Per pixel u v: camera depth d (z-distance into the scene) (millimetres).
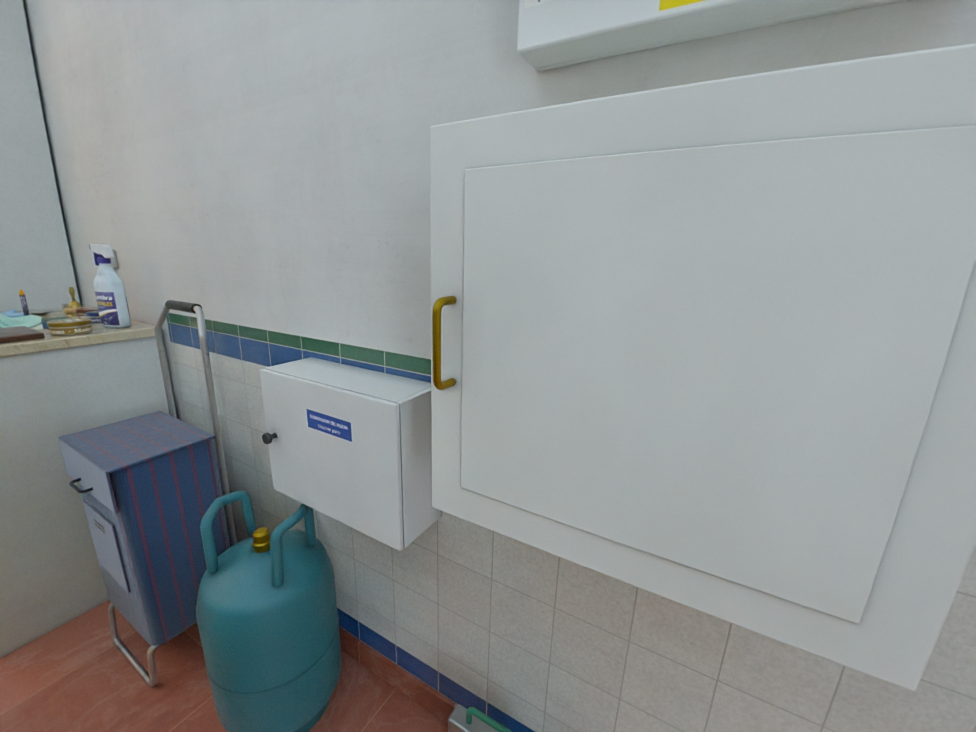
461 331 480
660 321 365
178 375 1410
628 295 374
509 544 811
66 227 1688
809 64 450
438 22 665
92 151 1417
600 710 781
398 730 1004
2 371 1066
